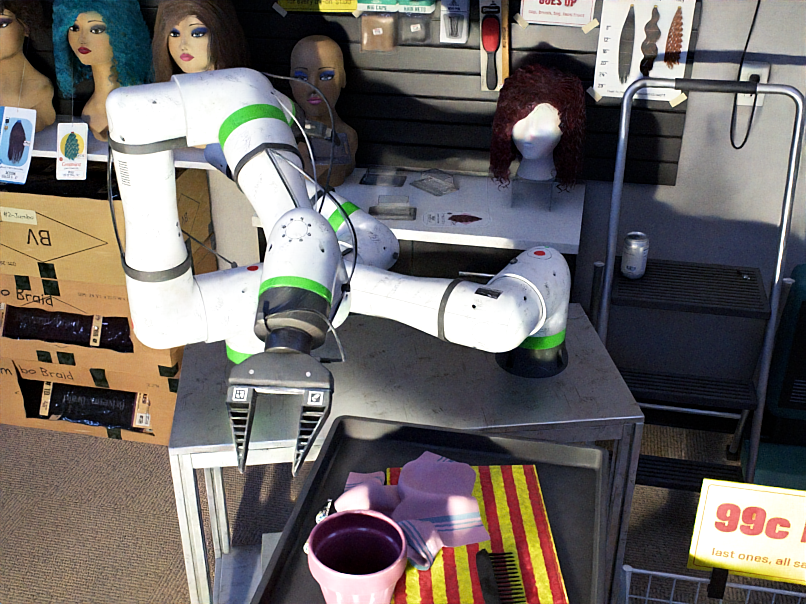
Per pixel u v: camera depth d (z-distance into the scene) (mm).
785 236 2464
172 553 2706
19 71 2885
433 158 2927
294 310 1271
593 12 2623
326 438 1721
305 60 2627
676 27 2595
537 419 1869
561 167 2590
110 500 2906
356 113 2911
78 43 2703
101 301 2916
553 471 1698
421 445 1764
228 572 2435
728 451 3050
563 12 2640
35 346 3062
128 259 1754
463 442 1744
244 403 1264
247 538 2757
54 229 2824
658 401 3184
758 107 2670
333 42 2676
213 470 2369
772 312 2505
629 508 1990
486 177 2915
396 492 1630
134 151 1620
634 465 1935
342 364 2049
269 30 2845
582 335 2148
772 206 2794
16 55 2862
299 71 2645
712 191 2811
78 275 2886
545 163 2661
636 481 2628
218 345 2120
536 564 1493
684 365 3104
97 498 2915
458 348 2103
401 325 2192
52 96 2959
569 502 1626
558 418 1872
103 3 2680
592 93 2728
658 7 2581
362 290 1934
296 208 1364
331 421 1868
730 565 1498
